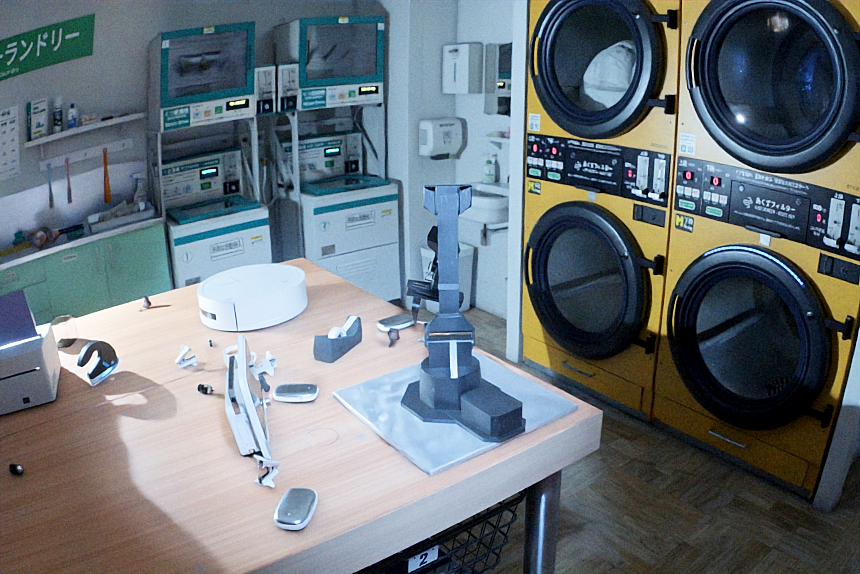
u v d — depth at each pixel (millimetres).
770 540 2079
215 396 1360
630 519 2220
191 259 2954
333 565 981
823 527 2120
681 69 2216
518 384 1448
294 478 1102
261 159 3627
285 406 1340
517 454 1218
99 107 2779
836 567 1911
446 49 3530
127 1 2636
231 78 3235
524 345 3327
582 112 2589
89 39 2551
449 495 1123
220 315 1681
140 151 3075
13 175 2481
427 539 1515
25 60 2273
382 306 1907
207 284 1796
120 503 961
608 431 2776
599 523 2201
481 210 3255
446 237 1268
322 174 3796
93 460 1067
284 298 1749
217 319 1689
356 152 3907
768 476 2409
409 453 1180
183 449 1150
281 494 1055
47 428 1146
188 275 2968
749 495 2333
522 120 2900
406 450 1189
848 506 2224
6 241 2563
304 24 3092
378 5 3530
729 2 1917
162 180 2854
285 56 3286
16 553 758
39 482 961
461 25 3544
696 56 2142
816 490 2293
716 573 1941
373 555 1037
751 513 2229
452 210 1257
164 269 2951
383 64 3632
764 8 1856
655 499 2328
